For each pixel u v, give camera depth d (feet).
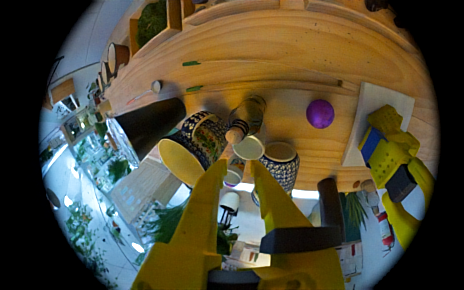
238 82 0.524
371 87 0.286
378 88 0.265
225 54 0.496
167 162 0.527
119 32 0.474
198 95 0.675
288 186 0.537
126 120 0.370
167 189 7.394
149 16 0.344
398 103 0.217
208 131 0.517
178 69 0.609
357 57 0.278
